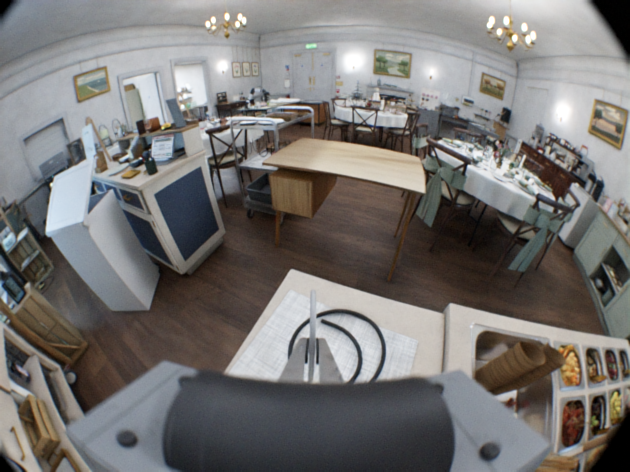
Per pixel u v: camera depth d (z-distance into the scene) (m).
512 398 0.286
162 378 0.060
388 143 4.265
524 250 1.033
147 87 3.602
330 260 1.651
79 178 0.765
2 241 0.796
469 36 2.710
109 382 0.796
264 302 1.367
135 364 0.940
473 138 3.205
